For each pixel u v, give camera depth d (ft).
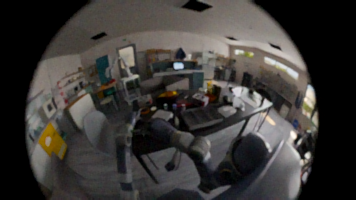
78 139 4.722
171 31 8.960
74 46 2.857
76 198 0.891
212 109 2.247
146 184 3.033
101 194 2.339
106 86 5.966
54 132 2.446
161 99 2.785
